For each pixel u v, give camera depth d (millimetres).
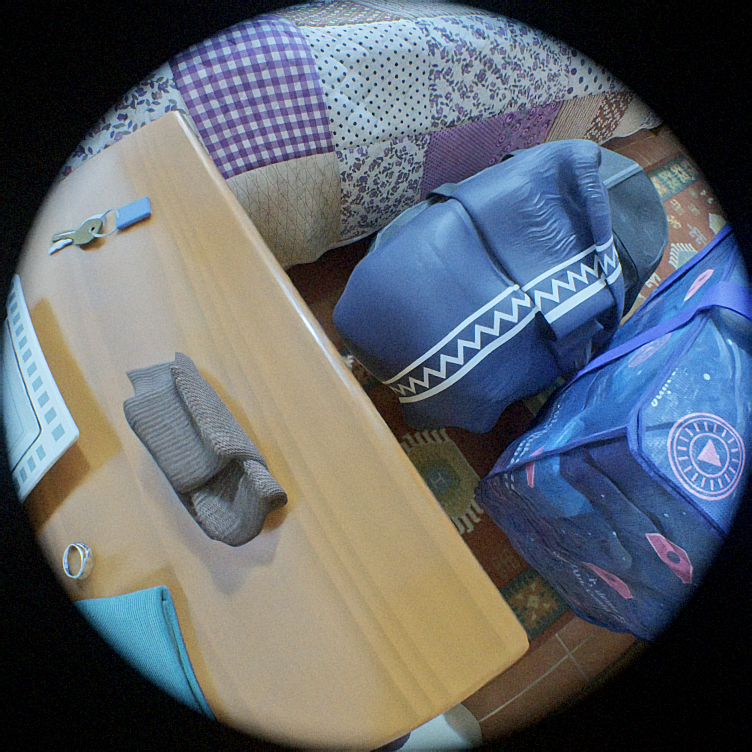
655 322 323
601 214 374
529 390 445
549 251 397
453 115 554
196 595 149
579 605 476
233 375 185
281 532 159
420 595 150
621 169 509
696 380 197
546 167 394
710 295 218
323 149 487
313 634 145
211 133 403
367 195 603
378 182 593
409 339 407
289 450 172
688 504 166
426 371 414
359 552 157
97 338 192
